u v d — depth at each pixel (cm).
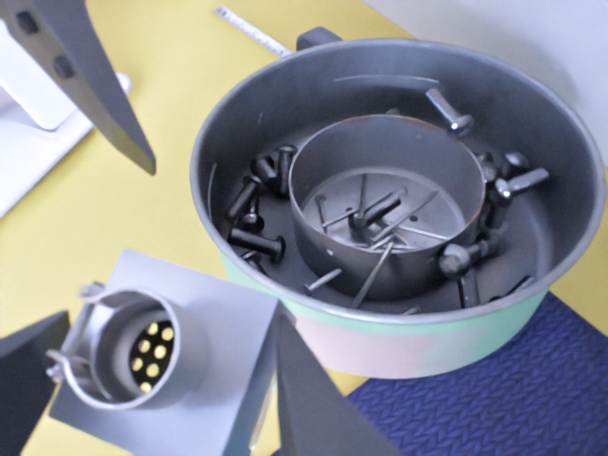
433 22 51.9
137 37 58.3
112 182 43.7
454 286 35.0
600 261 36.2
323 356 30.2
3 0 14.7
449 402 30.1
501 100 38.2
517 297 24.4
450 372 31.3
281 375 9.7
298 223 34.0
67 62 12.8
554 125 34.4
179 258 38.2
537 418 29.3
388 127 39.0
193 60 54.8
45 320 11.6
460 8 48.0
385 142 40.2
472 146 42.9
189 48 56.3
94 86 12.5
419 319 23.9
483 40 47.2
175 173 44.0
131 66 54.7
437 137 37.5
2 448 10.1
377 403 30.3
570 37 39.5
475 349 29.0
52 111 46.0
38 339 10.9
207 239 39.2
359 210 36.9
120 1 63.9
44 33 13.0
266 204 41.0
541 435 28.7
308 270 36.6
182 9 61.9
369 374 30.4
